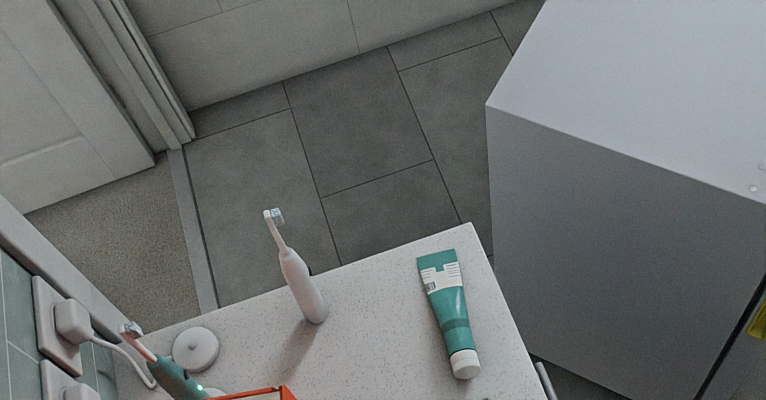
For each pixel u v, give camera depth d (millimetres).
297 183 2133
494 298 999
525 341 1769
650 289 1309
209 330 1029
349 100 2243
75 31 1836
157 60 2112
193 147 2235
